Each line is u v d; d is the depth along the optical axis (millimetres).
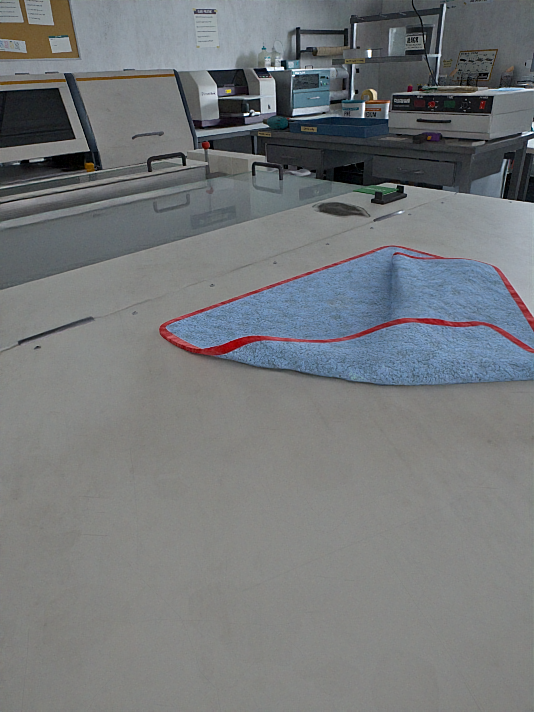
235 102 4885
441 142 2408
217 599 259
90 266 717
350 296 580
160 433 380
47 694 222
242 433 376
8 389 441
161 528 301
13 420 401
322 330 508
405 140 2516
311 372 430
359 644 236
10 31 3699
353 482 328
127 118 1898
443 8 2691
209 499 320
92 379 451
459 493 316
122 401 419
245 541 290
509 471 331
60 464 354
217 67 4961
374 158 2661
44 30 3844
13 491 332
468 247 728
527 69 5360
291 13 5349
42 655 237
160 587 266
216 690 221
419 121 2491
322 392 419
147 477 339
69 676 229
